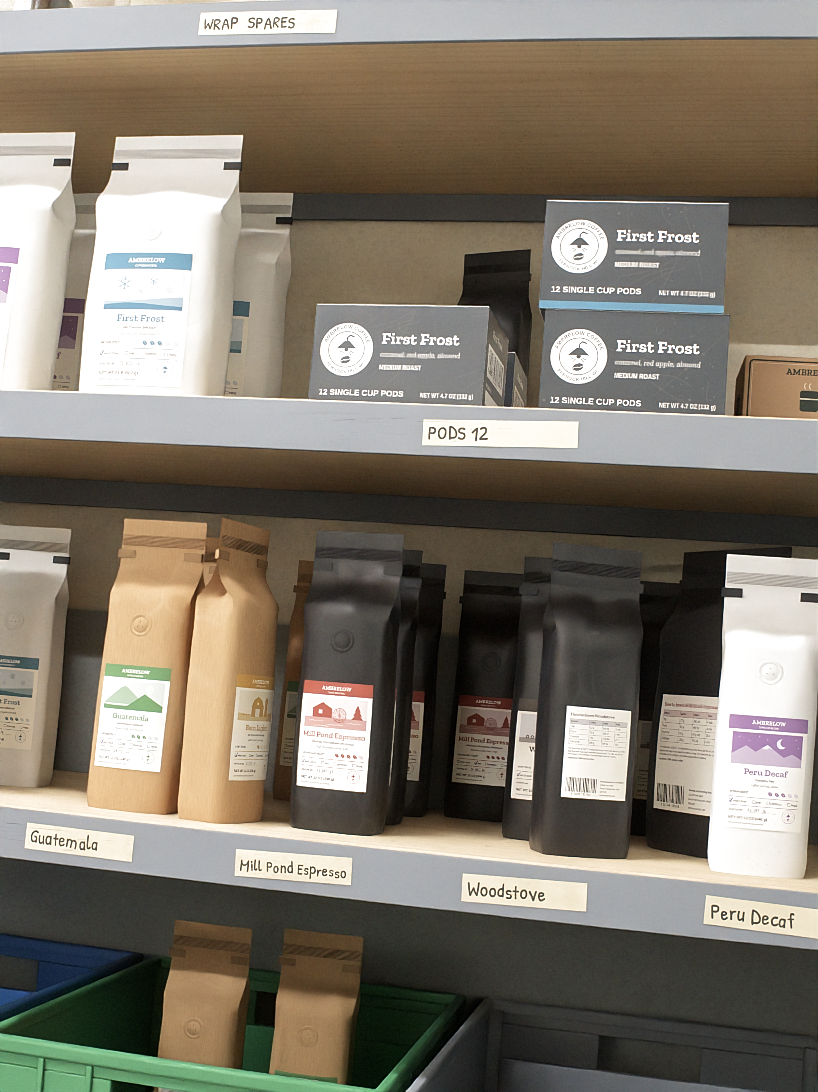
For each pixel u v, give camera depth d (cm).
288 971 142.9
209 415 121.1
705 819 125.2
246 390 145.9
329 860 114.1
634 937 153.2
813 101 133.8
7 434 124.9
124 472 163.6
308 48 131.9
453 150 153.8
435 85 137.7
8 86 145.7
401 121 147.2
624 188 160.7
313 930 160.6
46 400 124.5
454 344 122.1
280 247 149.4
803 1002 148.8
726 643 117.4
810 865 126.0
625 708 119.3
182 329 131.0
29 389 134.1
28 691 141.2
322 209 170.3
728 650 117.2
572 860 114.8
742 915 107.0
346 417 118.6
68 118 153.2
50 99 148.3
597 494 150.9
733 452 111.6
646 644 146.7
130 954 161.2
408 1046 153.6
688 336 118.5
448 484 152.6
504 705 148.4
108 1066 117.2
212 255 132.6
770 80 130.2
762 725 115.0
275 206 151.6
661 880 108.6
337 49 131.6
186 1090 116.0
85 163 166.6
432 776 160.0
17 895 168.5
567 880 110.1
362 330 124.3
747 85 131.7
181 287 131.4
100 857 118.1
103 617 170.7
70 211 140.1
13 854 119.8
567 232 121.4
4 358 132.8
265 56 134.3
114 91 145.1
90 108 150.0
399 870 112.9
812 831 150.8
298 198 171.1
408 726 136.6
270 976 157.5
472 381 121.4
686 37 116.7
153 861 117.2
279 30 124.3
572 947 154.5
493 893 111.1
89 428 123.3
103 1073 117.6
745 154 147.9
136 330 131.6
